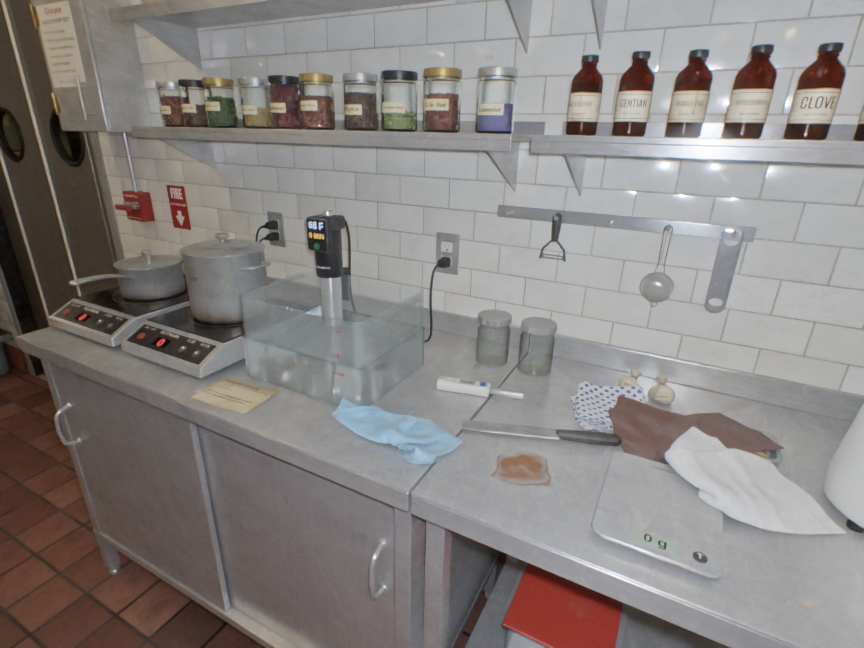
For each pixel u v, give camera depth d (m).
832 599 0.605
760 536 0.699
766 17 0.871
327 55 1.313
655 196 1.047
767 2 0.864
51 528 1.836
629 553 0.665
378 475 0.805
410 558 0.871
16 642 1.428
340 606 1.077
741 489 0.735
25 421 2.497
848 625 0.573
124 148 1.850
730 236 0.998
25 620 1.492
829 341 0.982
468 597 1.302
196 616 1.518
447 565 0.859
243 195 1.631
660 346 1.143
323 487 0.967
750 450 0.860
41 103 2.146
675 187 1.025
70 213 2.322
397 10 1.185
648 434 0.913
